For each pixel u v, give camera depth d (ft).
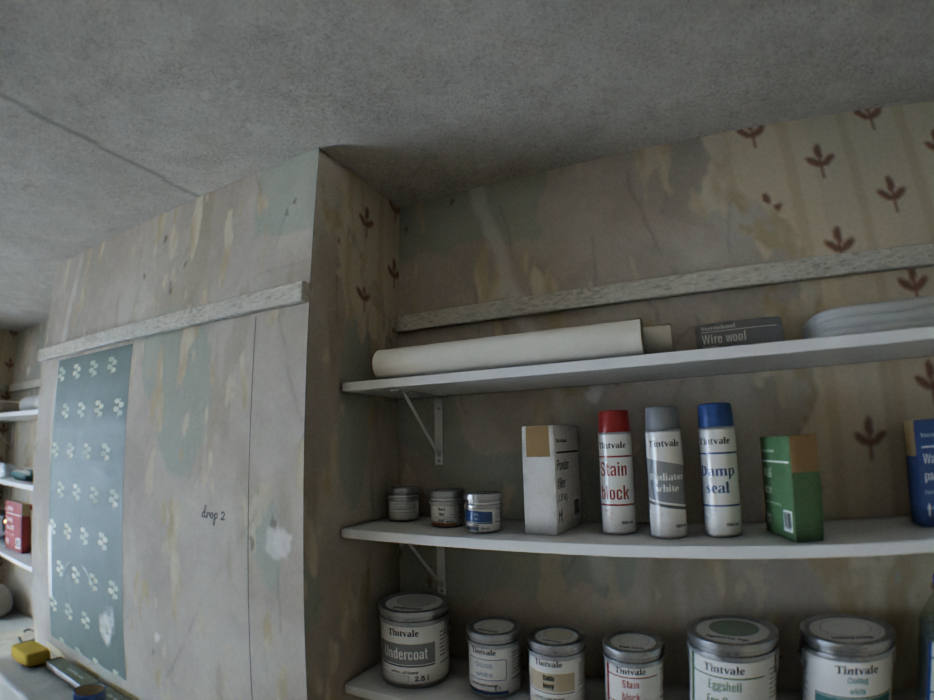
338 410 3.530
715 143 3.454
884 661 2.106
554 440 3.071
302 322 3.344
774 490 2.561
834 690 2.170
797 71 2.733
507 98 3.113
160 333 4.055
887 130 2.935
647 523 3.225
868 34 2.339
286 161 3.706
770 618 2.846
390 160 3.803
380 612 3.399
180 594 3.510
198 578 3.441
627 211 3.669
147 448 3.934
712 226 3.385
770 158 3.270
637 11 2.382
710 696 2.419
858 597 2.645
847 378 2.880
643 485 3.325
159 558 3.676
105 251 4.829
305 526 3.095
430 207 4.449
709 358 2.557
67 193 3.831
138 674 3.645
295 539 3.089
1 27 2.011
